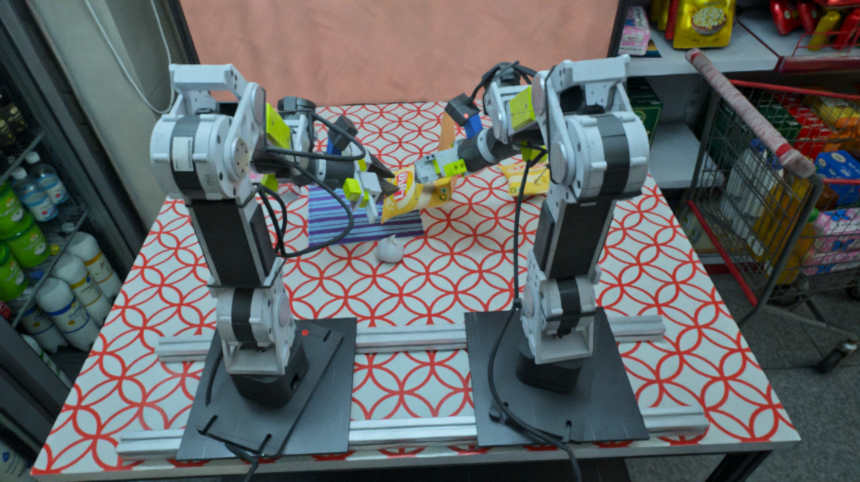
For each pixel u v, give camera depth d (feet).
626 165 1.622
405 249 3.398
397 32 4.310
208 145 1.674
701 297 3.048
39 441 4.235
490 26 4.287
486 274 3.224
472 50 4.417
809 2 5.119
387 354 2.832
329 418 2.448
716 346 2.809
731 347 2.802
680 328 2.898
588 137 1.611
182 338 2.822
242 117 1.831
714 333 2.868
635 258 3.283
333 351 2.672
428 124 4.461
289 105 2.763
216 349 2.741
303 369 2.549
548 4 4.197
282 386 2.380
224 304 2.170
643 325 2.796
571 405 2.423
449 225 3.550
